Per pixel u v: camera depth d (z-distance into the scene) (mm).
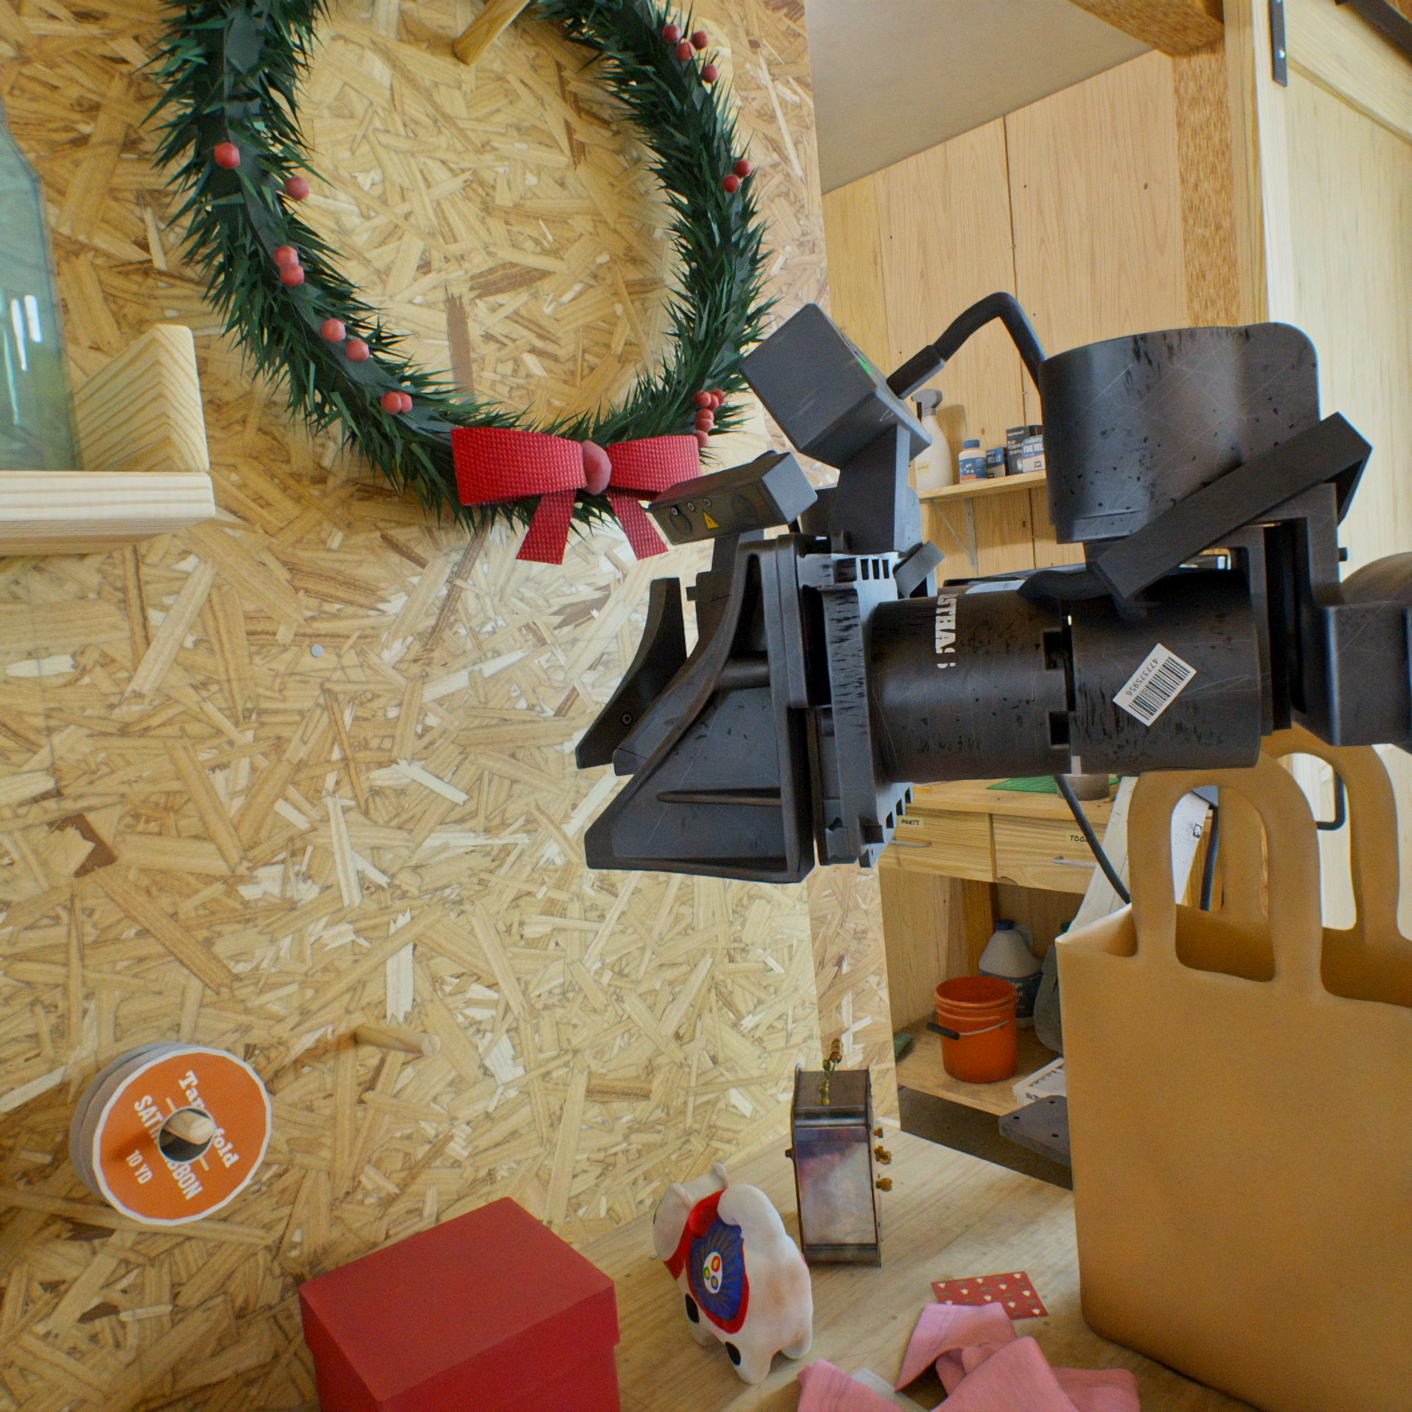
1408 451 1935
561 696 776
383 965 688
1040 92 2612
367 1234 680
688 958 854
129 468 505
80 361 577
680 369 774
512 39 752
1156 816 581
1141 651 307
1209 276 1634
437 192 714
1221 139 1598
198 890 615
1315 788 1596
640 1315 707
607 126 805
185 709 611
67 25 574
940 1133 2765
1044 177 2671
